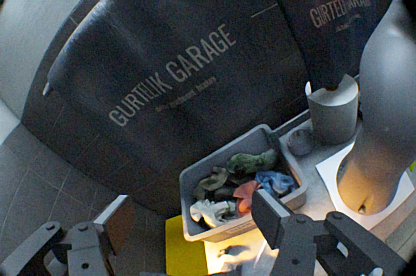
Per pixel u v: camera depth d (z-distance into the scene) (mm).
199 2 239
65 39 340
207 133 396
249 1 357
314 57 318
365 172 221
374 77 114
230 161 595
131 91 353
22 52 299
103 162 700
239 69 336
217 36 286
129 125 382
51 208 471
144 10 228
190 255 763
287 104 609
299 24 269
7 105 398
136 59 275
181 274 697
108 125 358
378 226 210
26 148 470
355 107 346
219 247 495
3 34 187
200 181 675
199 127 385
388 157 123
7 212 250
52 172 565
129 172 762
